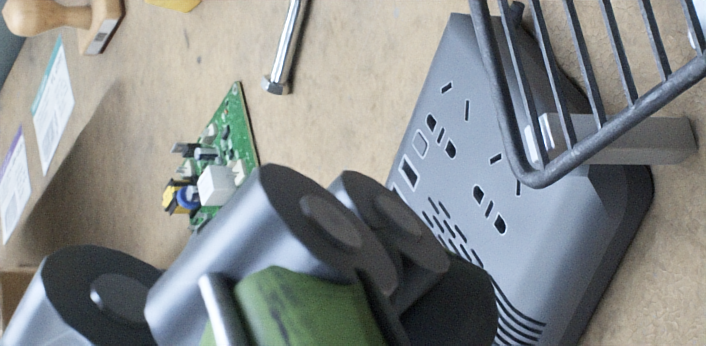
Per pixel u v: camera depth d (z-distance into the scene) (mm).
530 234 448
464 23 489
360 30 616
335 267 99
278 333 95
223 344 95
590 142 371
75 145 1012
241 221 102
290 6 657
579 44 376
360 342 95
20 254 1155
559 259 441
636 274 446
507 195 460
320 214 104
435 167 501
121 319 115
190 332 102
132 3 898
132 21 898
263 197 101
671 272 431
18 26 895
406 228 120
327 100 645
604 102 461
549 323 455
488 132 470
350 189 119
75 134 1012
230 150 737
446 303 123
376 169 602
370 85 607
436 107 501
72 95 1018
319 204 106
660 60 346
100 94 959
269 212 100
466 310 124
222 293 99
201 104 788
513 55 403
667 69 345
